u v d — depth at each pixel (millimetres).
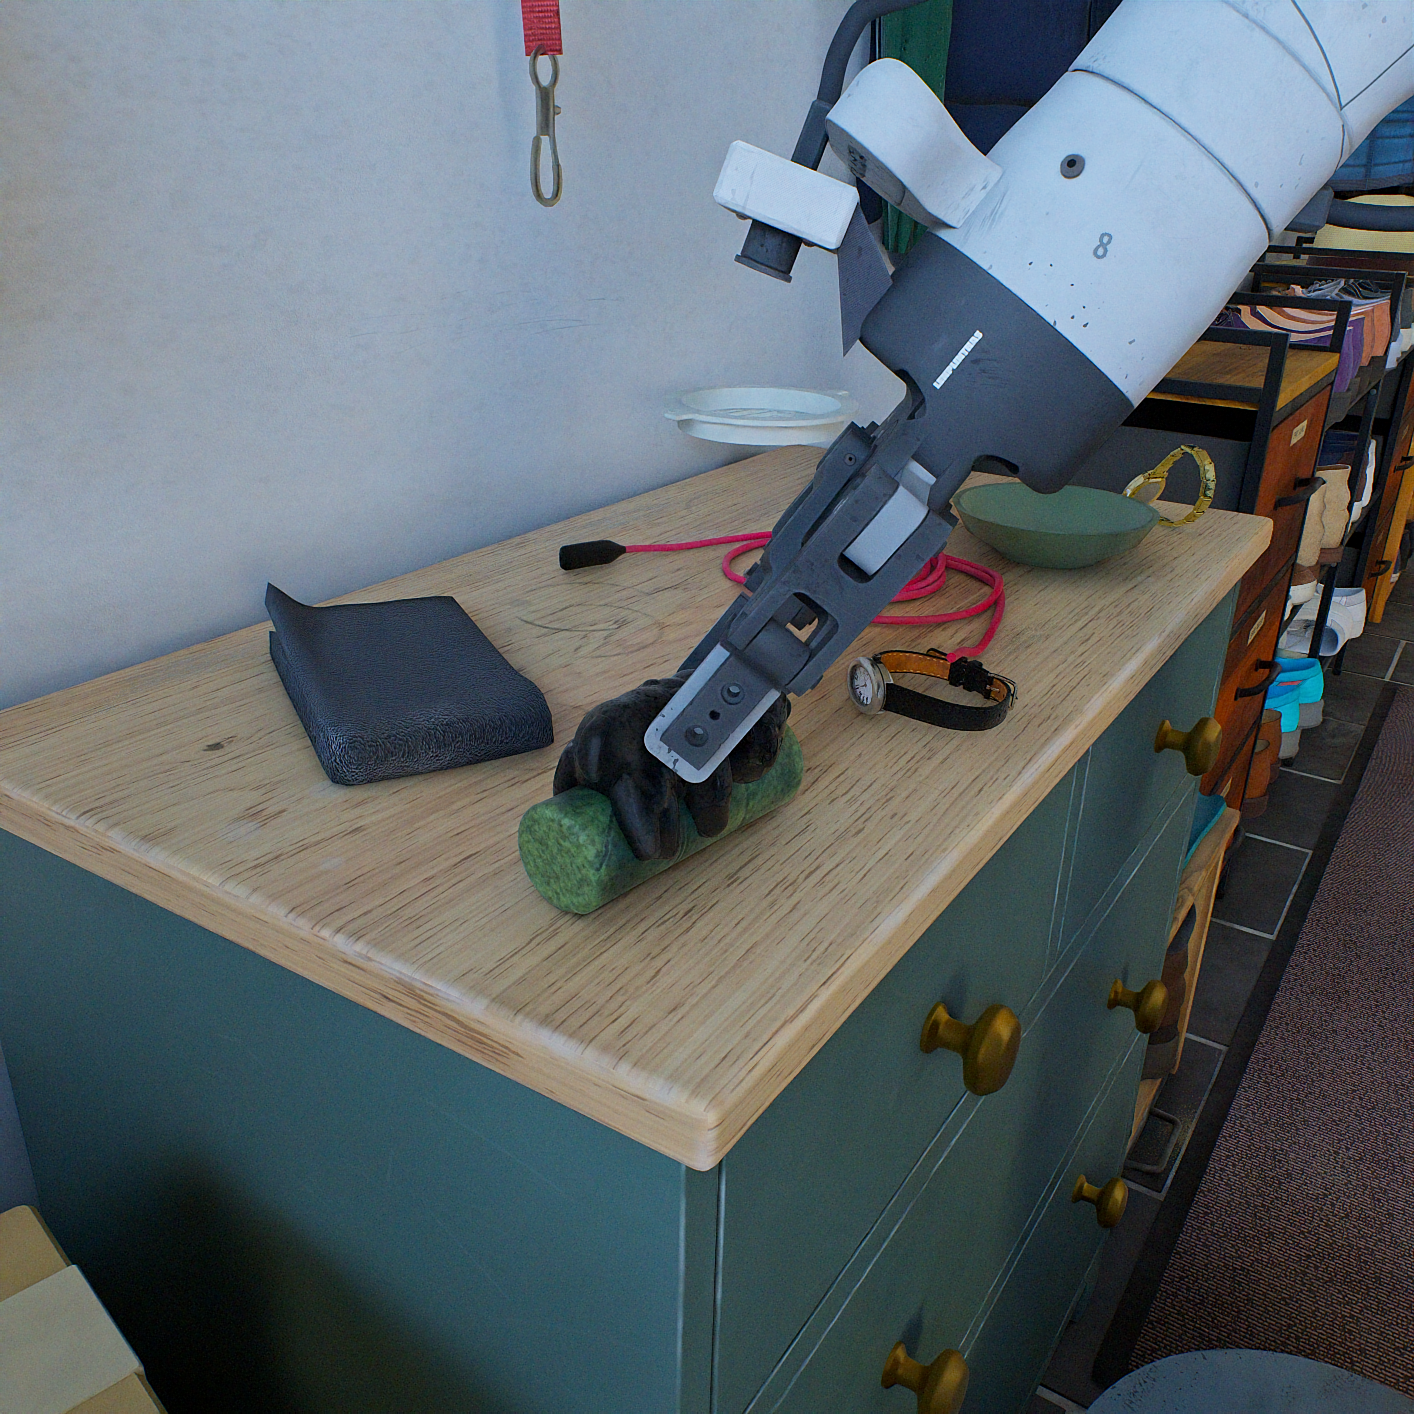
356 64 606
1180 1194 1203
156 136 532
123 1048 483
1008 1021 468
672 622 619
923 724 517
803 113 948
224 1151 466
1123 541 690
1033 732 512
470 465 738
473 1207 389
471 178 685
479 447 741
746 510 813
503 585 664
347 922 376
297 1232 456
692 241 869
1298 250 2242
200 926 422
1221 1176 1221
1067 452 338
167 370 561
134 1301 558
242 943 397
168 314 556
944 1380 535
